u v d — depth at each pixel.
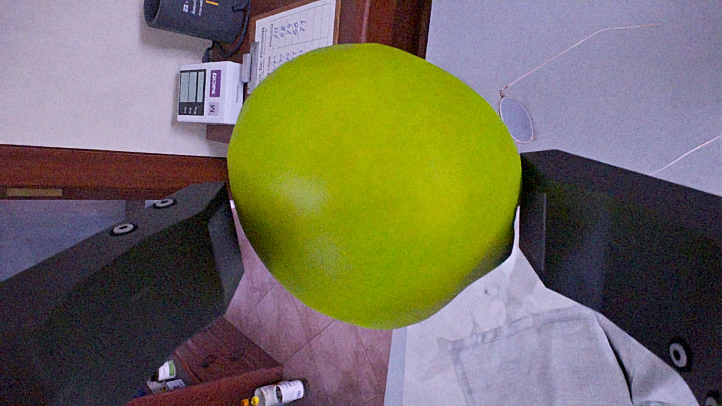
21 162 0.766
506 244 0.110
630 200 0.085
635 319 0.088
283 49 0.715
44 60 0.773
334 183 0.092
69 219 3.714
